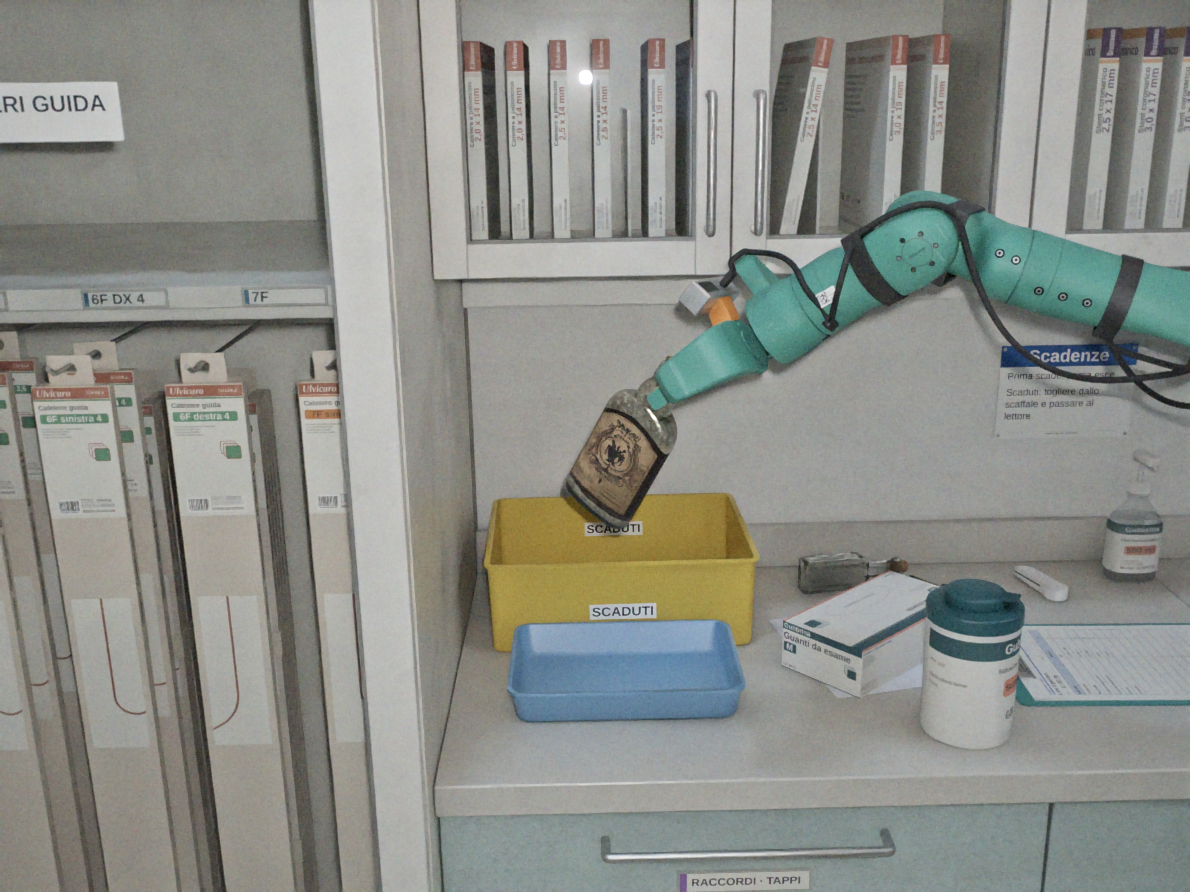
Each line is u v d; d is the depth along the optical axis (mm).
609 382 1824
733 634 1619
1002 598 1339
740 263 1182
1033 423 1851
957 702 1352
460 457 1675
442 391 1475
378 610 1185
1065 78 1342
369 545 1165
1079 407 1846
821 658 1515
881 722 1427
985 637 1321
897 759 1348
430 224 1388
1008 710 1361
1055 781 1321
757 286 1180
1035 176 1375
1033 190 1382
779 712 1453
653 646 1604
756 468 1868
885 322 1806
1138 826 1368
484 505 1877
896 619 1548
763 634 1661
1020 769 1325
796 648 1543
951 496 1888
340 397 1126
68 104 1049
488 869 1367
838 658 1494
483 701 1490
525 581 1584
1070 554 1896
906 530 1879
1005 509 1896
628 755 1364
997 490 1886
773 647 1622
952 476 1878
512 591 1588
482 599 1790
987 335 1815
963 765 1334
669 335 1805
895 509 1892
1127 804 1359
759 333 1137
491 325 1795
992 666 1332
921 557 1893
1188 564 1880
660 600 1600
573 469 1297
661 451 1233
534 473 1863
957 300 1798
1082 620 1690
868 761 1345
